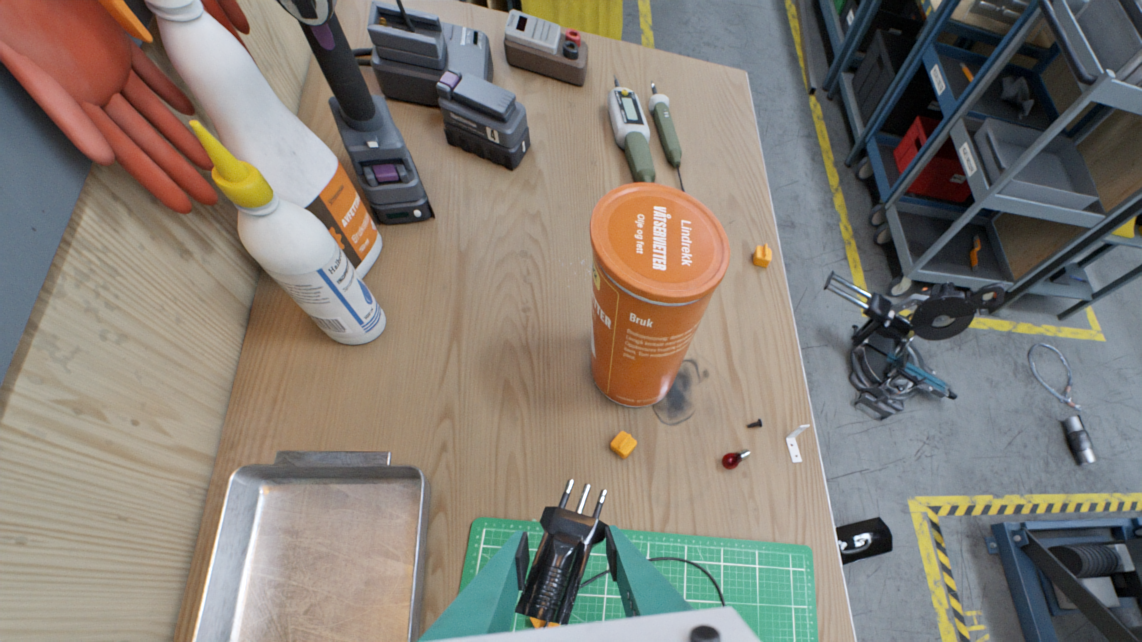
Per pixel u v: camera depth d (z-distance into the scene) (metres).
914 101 2.026
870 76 2.079
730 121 0.713
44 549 0.272
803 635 0.474
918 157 1.749
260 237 0.333
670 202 0.346
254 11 0.464
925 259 1.729
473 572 0.417
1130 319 2.399
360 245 0.461
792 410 0.566
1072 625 1.680
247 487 0.382
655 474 0.495
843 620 0.494
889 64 1.946
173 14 0.275
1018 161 1.356
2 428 0.254
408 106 0.570
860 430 1.726
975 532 1.707
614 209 0.331
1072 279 2.104
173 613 0.358
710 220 0.351
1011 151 1.624
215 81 0.302
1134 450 2.075
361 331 0.444
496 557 0.150
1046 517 1.817
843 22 2.264
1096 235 1.678
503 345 0.499
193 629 0.358
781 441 0.548
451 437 0.454
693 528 0.486
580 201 0.589
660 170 0.642
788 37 2.452
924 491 1.709
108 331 0.312
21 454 0.262
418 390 0.461
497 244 0.538
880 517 1.624
